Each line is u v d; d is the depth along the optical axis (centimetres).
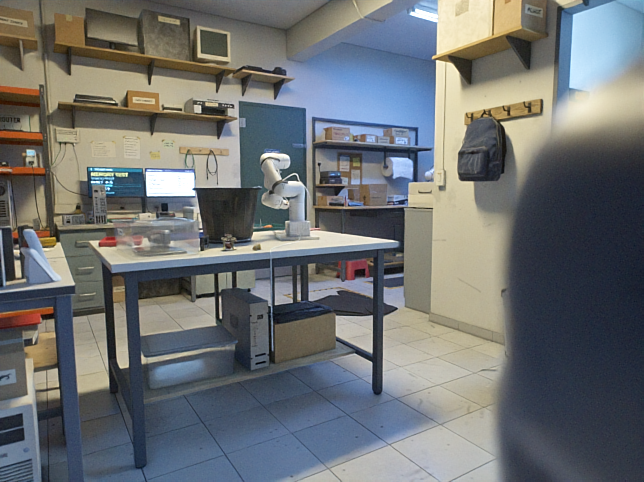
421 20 496.4
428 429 196.6
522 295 15.7
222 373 212.7
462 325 333.4
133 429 166.8
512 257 15.9
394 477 163.2
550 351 14.7
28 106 395.8
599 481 13.6
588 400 13.3
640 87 10.9
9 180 396.4
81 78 418.4
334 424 200.8
